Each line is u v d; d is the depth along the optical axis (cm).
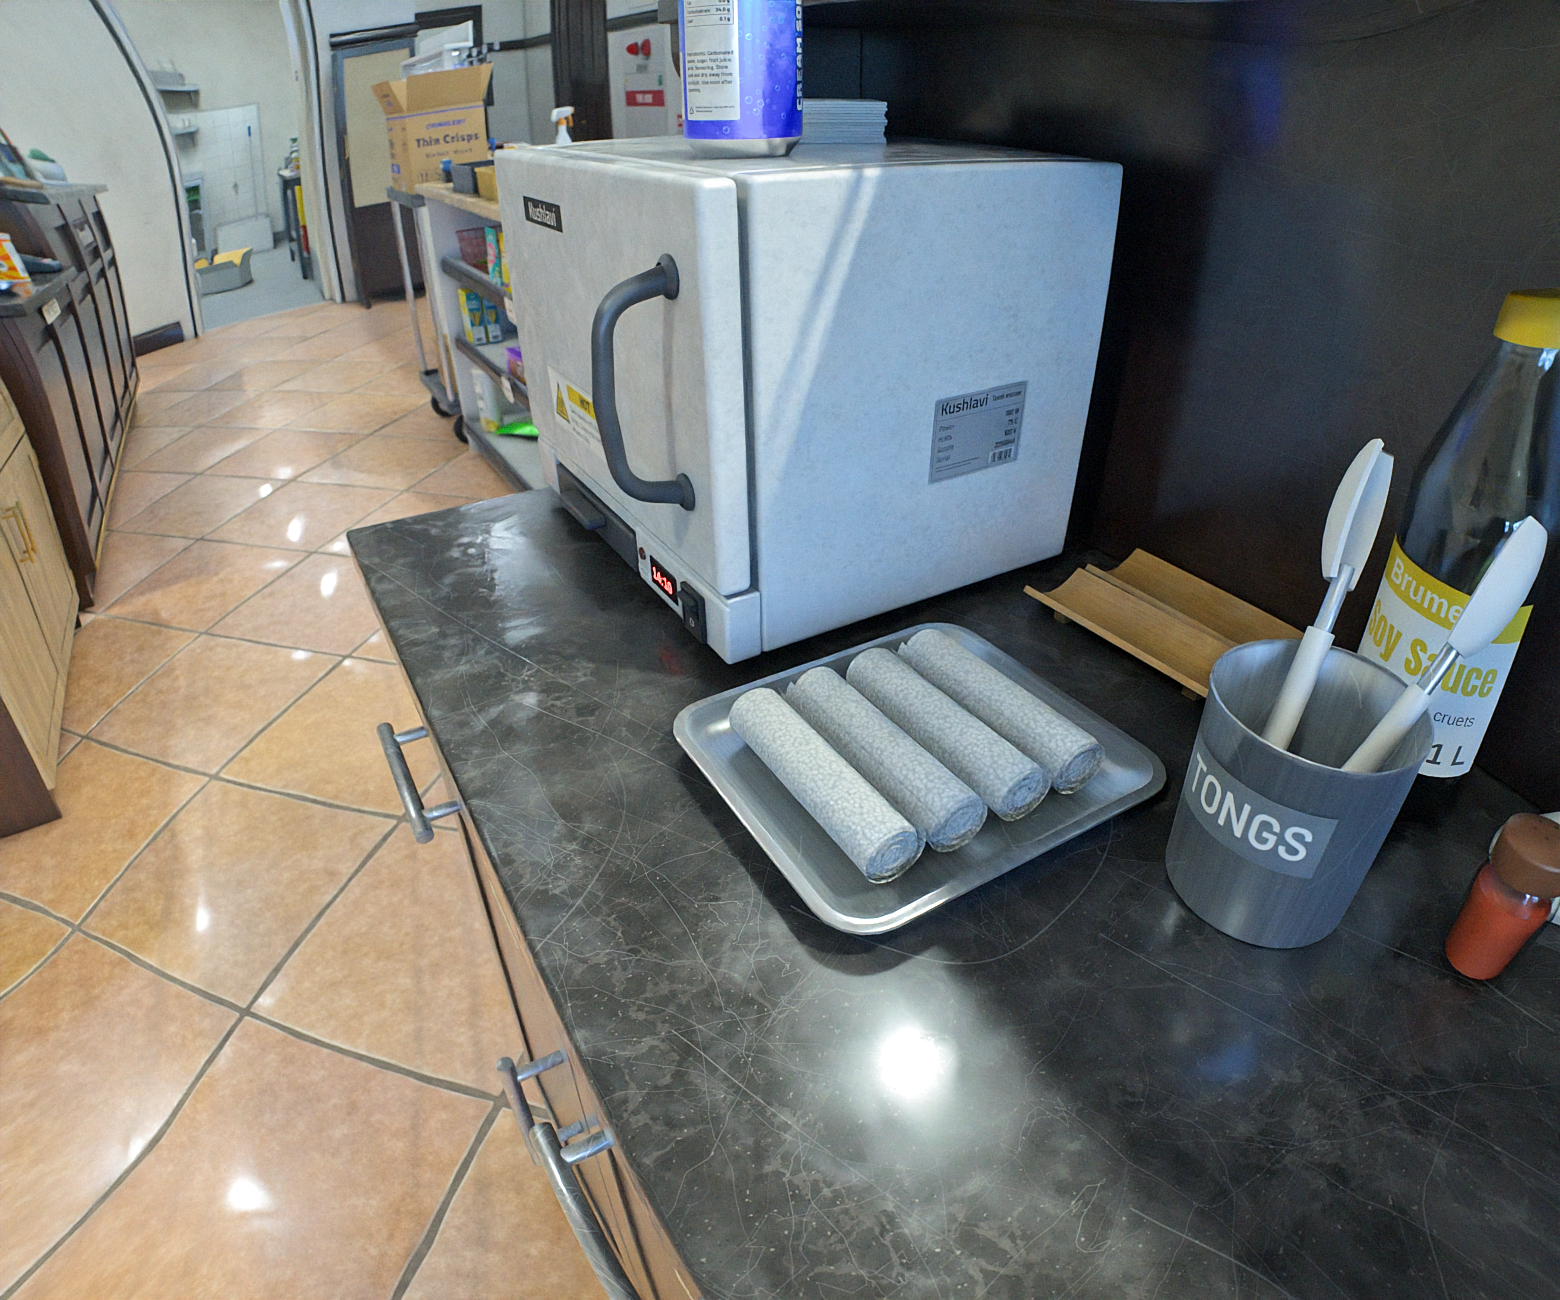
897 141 59.0
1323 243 45.1
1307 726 39.6
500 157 60.7
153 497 298.2
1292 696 36.9
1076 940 37.4
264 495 293.7
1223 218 50.3
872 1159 29.9
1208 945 37.0
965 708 46.8
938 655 49.7
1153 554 62.8
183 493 299.0
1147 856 41.3
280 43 738.5
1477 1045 31.0
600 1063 33.0
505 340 293.9
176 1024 125.8
